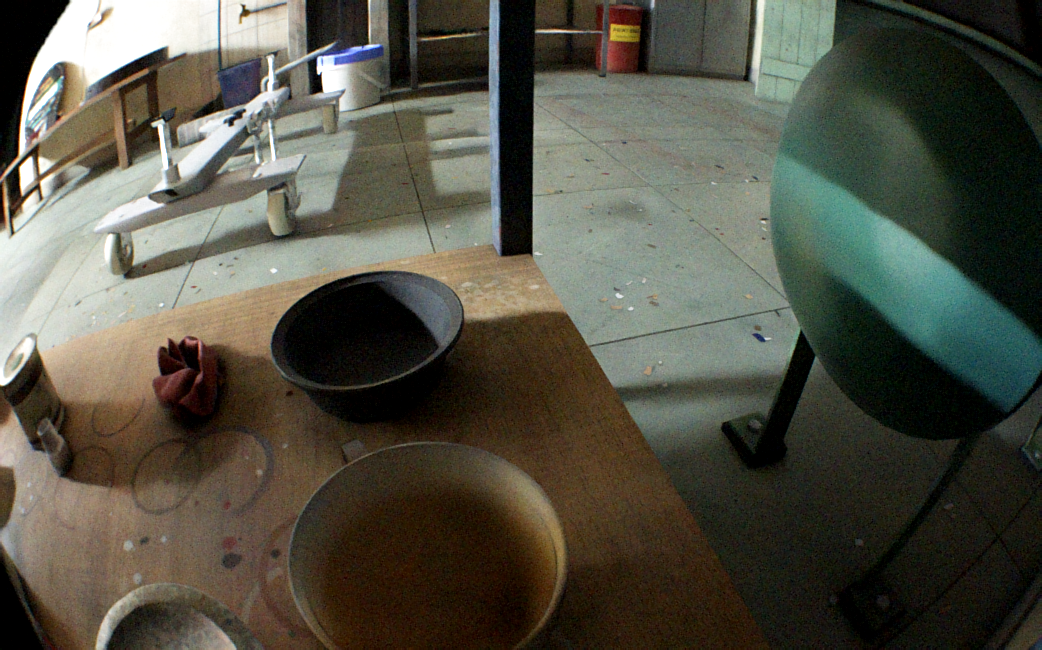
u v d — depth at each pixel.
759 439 0.602
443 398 0.381
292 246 1.039
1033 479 0.550
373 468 0.231
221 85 2.088
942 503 0.547
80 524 0.241
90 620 0.182
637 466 0.337
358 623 0.213
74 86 1.706
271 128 1.412
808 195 0.322
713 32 2.784
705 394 0.717
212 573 0.247
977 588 0.432
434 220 1.123
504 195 0.507
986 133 0.196
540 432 0.359
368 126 1.812
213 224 1.163
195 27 2.045
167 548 0.252
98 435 0.314
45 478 0.259
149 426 0.333
